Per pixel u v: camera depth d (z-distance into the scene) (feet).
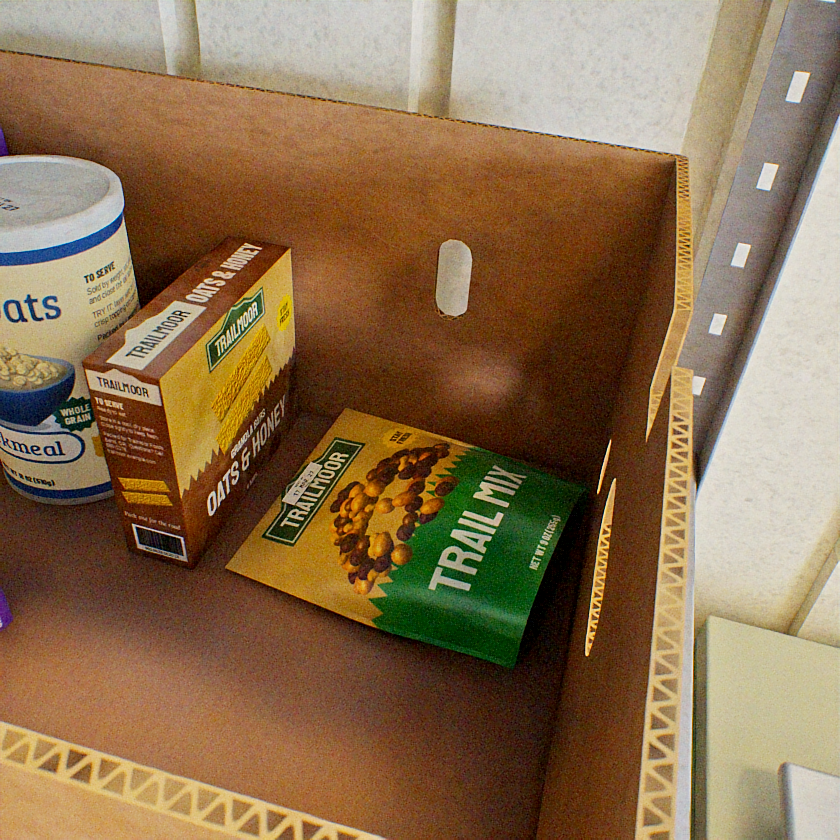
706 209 1.684
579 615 1.273
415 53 1.663
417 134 1.439
